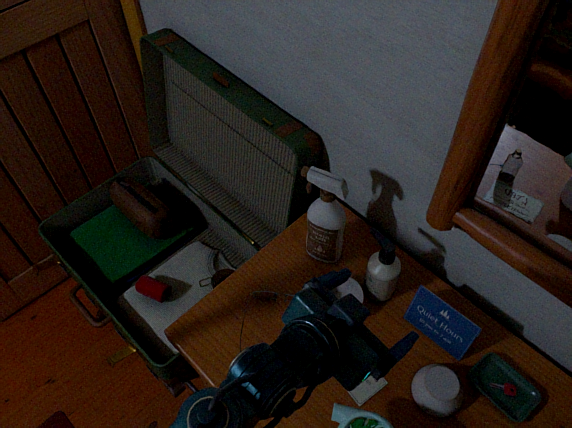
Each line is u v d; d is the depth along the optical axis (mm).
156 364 1354
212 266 1630
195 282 1587
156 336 1470
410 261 1244
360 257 1251
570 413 1045
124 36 1711
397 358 597
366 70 1020
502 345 1124
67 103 1723
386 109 1043
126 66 1784
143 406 1916
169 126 1756
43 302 2160
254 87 1363
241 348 1125
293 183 1280
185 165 1737
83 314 1479
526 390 1063
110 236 1677
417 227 1199
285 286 1209
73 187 1951
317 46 1085
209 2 1286
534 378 1084
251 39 1246
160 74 1606
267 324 1156
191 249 1657
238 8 1212
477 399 1060
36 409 1917
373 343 579
